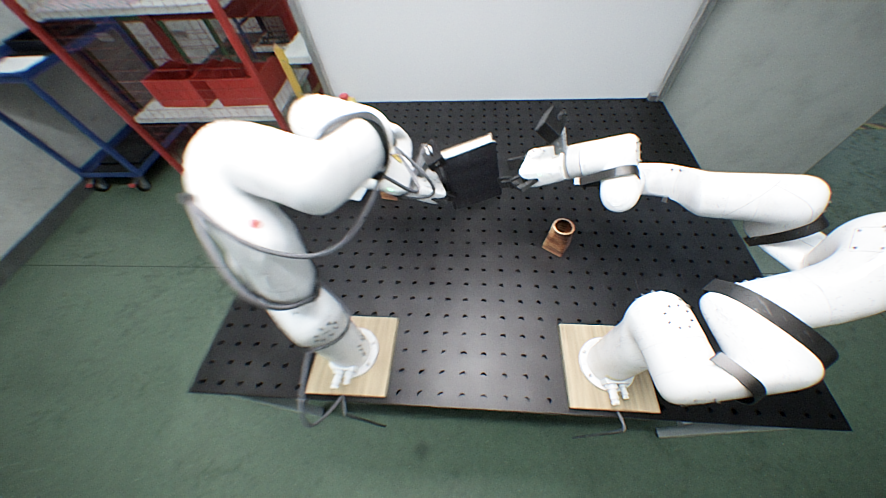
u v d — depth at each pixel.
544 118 0.638
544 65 1.291
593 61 1.267
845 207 1.898
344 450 1.309
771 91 1.425
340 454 1.301
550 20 1.157
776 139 1.633
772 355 0.411
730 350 0.454
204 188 0.340
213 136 0.341
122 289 1.817
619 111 1.335
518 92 1.393
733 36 1.249
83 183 2.257
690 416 0.686
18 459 1.349
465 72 1.333
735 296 0.463
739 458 1.229
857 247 0.420
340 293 0.901
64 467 1.323
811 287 0.429
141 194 2.275
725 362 0.429
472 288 0.890
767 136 1.620
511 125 1.316
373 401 0.734
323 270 0.949
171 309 1.727
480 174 0.901
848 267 0.418
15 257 1.924
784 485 1.176
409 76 1.362
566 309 0.840
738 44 1.272
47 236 2.068
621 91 1.363
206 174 0.341
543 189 1.096
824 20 1.192
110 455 1.340
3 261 1.874
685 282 0.868
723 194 0.539
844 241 0.438
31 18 1.315
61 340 1.654
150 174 2.399
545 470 1.237
